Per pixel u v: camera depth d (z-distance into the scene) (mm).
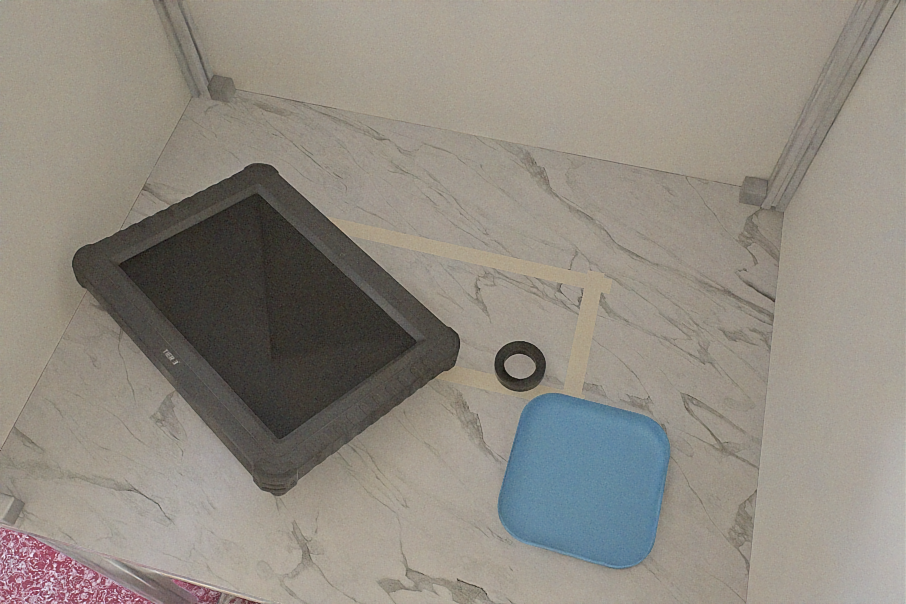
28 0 882
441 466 977
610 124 1121
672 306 1071
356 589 913
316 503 960
